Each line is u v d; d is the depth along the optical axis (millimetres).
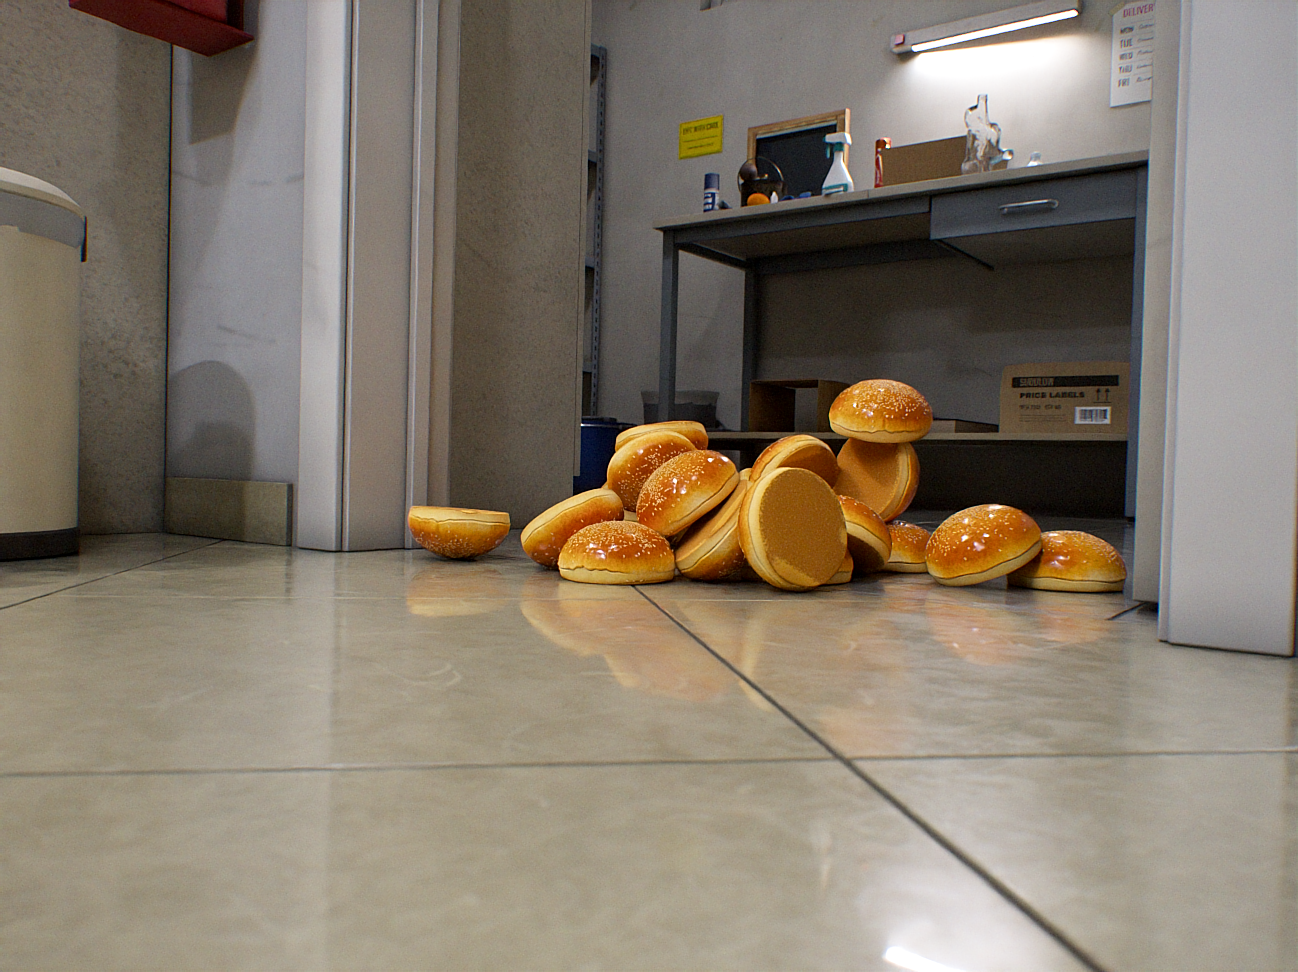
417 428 1242
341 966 219
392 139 1212
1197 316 663
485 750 385
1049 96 3237
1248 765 392
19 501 1000
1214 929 248
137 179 1360
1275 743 427
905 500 1110
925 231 3306
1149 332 834
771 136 3599
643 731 419
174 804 317
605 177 4269
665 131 4092
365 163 1182
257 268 1282
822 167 3486
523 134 1651
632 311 4189
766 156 3611
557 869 274
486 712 444
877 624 730
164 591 804
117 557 1053
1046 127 3242
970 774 371
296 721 420
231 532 1300
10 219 982
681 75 4047
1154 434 832
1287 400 635
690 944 233
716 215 3224
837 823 316
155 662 531
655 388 4123
